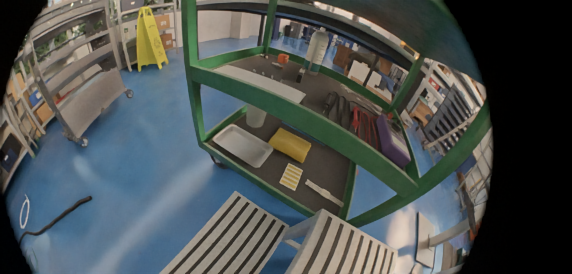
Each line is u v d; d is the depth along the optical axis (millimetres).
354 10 247
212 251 351
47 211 297
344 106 365
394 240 489
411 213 594
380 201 682
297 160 621
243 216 432
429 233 412
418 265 287
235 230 401
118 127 880
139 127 899
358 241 213
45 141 624
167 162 749
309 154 663
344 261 188
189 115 1018
